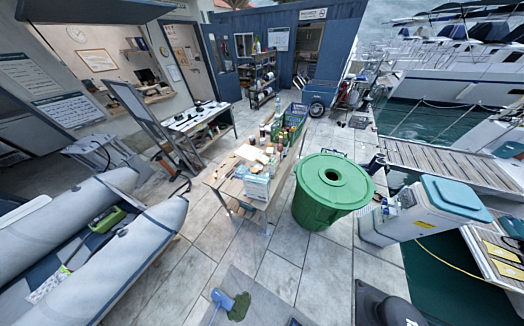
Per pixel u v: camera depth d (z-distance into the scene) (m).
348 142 2.891
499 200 2.127
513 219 1.823
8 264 1.019
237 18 4.944
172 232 1.160
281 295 1.233
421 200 0.937
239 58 5.883
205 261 1.443
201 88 4.603
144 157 2.781
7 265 1.017
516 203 1.953
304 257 1.437
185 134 1.891
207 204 1.938
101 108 2.211
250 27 4.927
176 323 1.135
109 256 0.910
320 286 1.268
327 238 1.561
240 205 1.608
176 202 1.268
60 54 3.017
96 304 0.822
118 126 2.463
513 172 2.146
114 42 3.650
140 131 2.770
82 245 1.264
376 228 1.307
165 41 2.692
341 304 1.179
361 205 0.960
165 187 2.191
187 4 2.819
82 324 0.777
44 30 2.781
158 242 1.076
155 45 2.574
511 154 2.289
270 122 1.832
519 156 2.325
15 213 1.113
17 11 1.304
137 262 0.972
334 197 1.015
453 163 2.336
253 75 6.038
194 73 4.289
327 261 1.404
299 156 2.573
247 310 1.171
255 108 4.441
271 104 4.646
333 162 1.287
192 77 4.444
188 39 3.583
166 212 1.165
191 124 1.988
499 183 2.010
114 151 1.863
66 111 1.921
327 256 1.435
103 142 1.719
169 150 2.835
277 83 5.302
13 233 1.046
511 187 1.954
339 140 2.956
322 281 1.293
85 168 2.600
